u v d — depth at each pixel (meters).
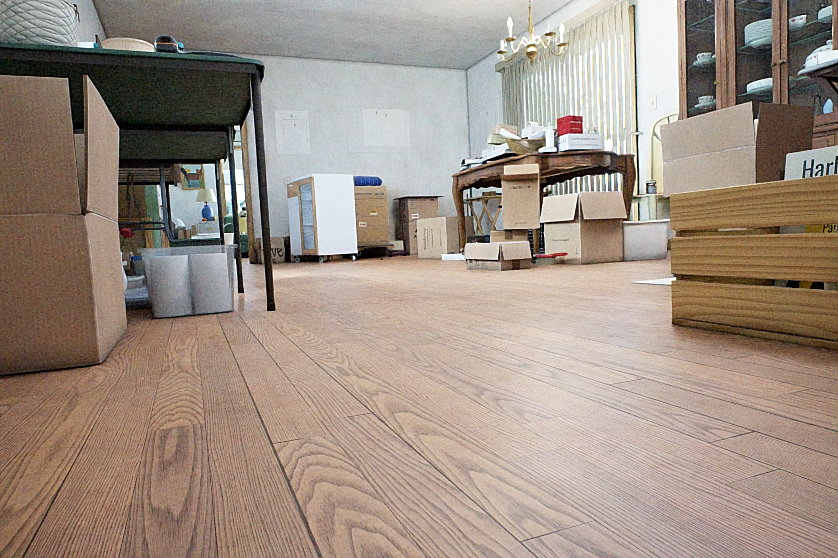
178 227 10.209
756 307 0.925
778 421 0.533
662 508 0.379
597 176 5.256
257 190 6.738
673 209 1.077
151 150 2.824
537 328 1.128
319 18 5.684
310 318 1.453
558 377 0.737
